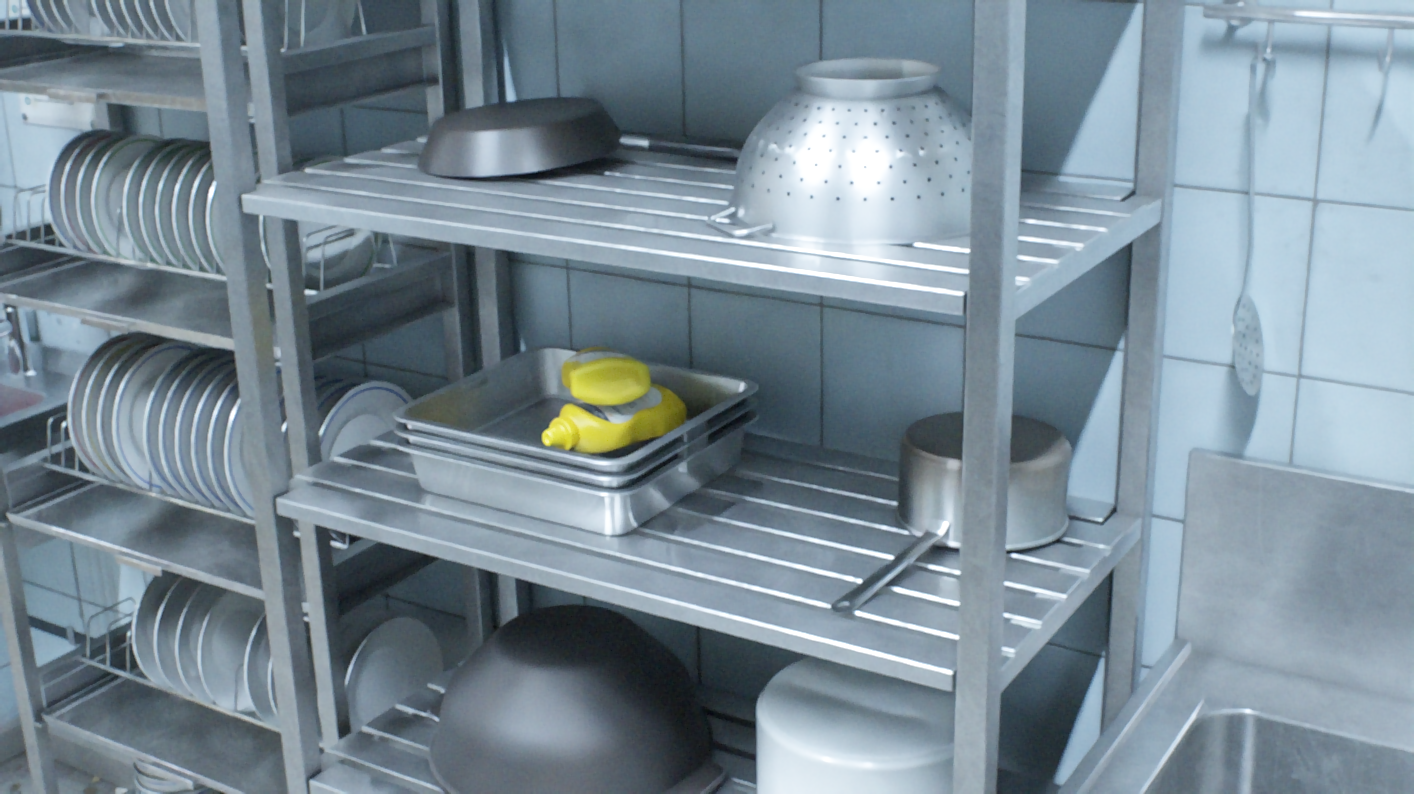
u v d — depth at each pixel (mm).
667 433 2010
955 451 1925
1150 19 1837
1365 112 1790
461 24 2330
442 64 2380
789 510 2061
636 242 1736
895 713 1990
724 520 2028
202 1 1930
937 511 1925
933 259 1649
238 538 2630
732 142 2093
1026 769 2256
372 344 2660
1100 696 2165
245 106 1984
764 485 2123
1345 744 1865
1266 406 1941
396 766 2282
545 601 2627
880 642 1729
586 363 2065
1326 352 1886
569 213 1862
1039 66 1964
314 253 2371
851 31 2075
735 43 2165
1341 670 1960
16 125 2964
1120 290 1992
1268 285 1899
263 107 2125
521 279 2463
